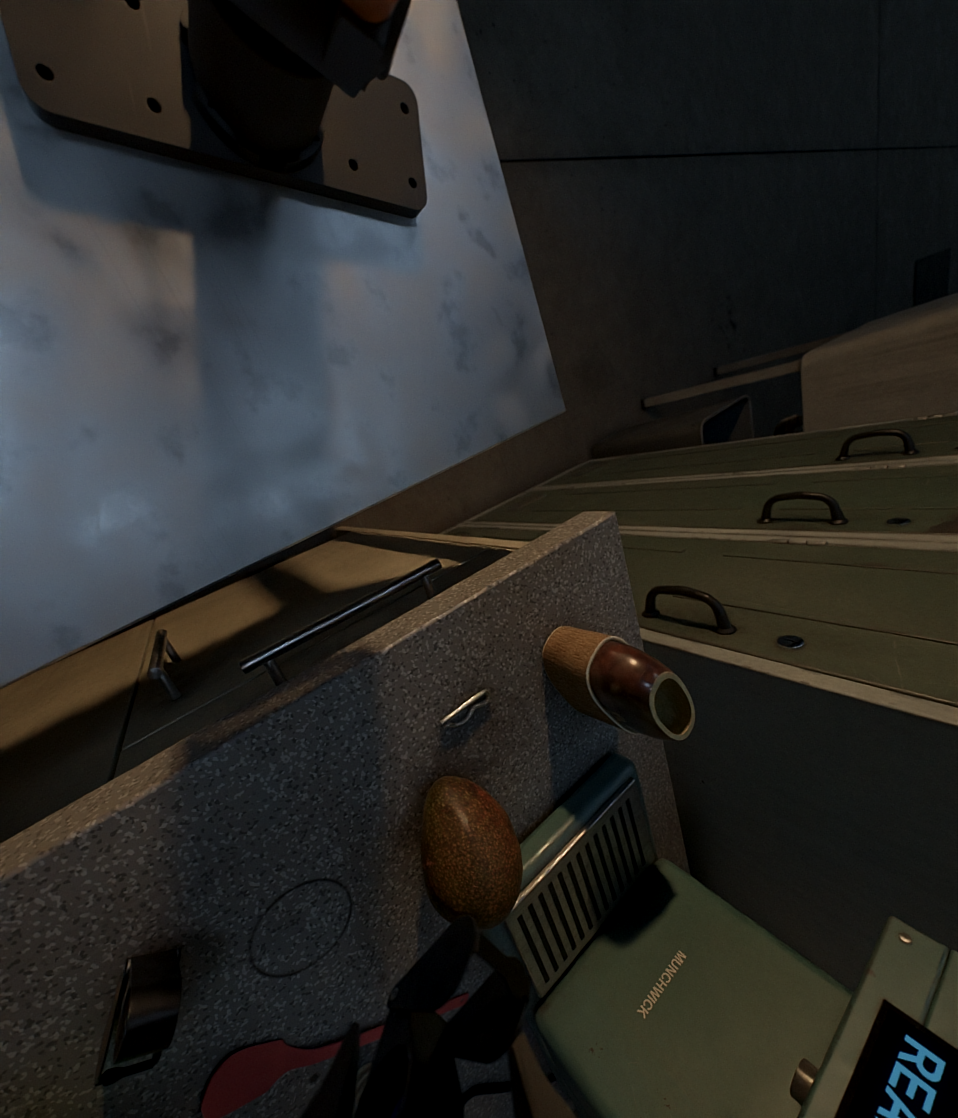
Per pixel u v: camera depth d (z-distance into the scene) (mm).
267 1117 295
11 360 203
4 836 311
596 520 397
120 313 221
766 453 979
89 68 197
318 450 282
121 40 201
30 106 194
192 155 224
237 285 247
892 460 724
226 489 257
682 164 1710
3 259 197
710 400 2029
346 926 308
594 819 388
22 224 199
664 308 1767
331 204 267
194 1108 268
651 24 1528
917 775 331
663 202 1681
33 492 213
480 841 287
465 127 306
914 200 3034
